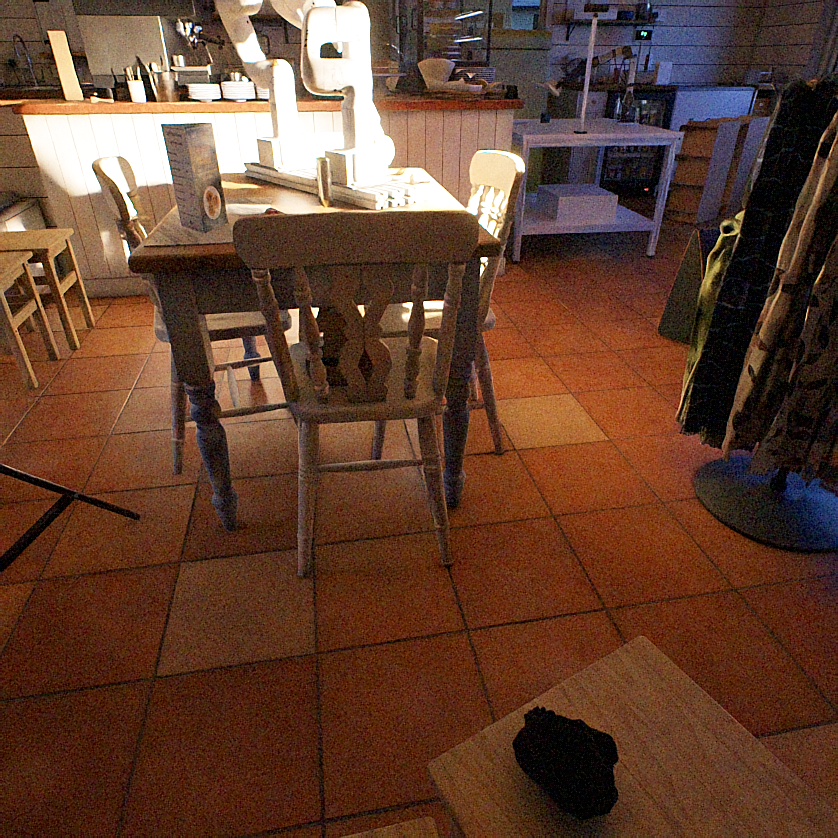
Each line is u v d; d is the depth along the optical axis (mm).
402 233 1030
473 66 3428
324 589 1410
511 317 2915
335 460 1867
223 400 2197
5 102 2891
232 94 2779
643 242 4133
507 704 1159
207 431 1413
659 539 1560
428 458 1362
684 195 4587
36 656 1251
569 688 696
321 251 1034
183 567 1472
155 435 1990
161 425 2046
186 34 2919
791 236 1183
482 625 1321
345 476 1795
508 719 663
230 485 1522
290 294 1271
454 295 1150
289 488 1744
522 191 3465
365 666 1231
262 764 1059
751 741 642
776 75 5352
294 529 1592
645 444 1948
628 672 714
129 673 1216
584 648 1270
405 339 1569
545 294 3205
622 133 3375
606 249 3977
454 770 615
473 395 2184
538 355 2538
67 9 4526
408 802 1005
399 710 1148
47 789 1022
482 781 605
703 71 5607
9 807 998
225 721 1128
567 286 3320
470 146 3105
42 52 4534
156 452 1904
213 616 1342
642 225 3669
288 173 1749
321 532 1582
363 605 1369
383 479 1783
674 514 1647
